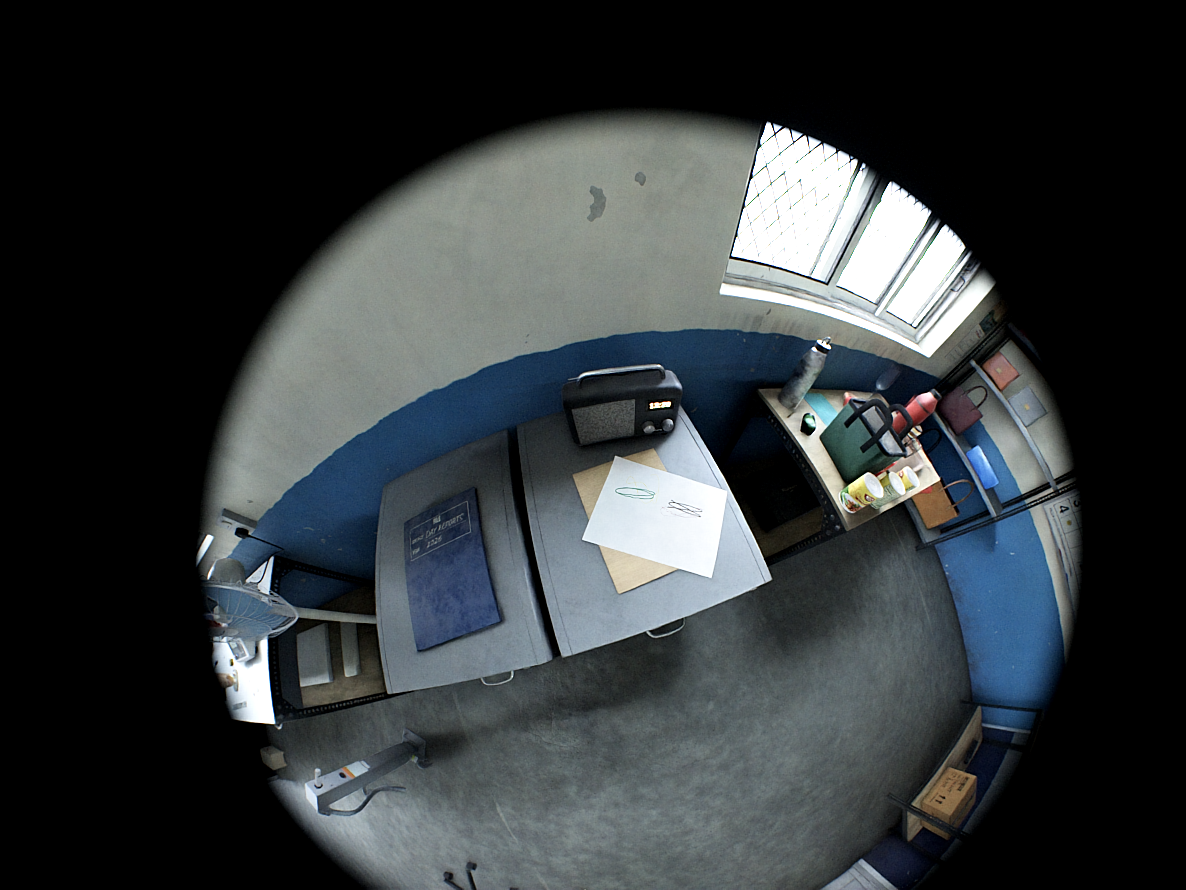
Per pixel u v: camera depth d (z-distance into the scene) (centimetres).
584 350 45.0
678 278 33.2
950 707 90.1
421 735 83.4
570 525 49.2
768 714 98.4
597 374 39.3
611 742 93.0
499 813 74.1
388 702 86.2
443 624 40.3
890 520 138.4
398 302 18.6
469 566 44.4
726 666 106.1
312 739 61.9
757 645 109.5
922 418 54.0
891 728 90.9
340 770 35.8
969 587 104.0
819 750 90.4
